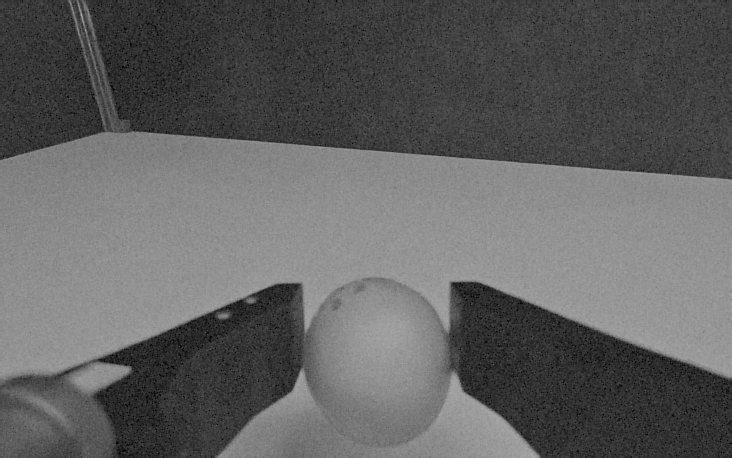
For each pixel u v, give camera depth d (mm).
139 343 76
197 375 73
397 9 459
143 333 203
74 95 543
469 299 99
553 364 71
